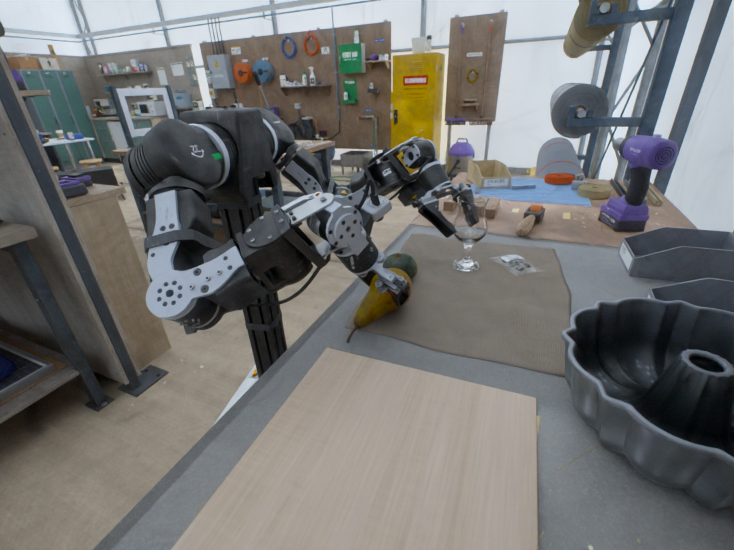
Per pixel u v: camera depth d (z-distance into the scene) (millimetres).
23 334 1964
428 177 766
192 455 406
